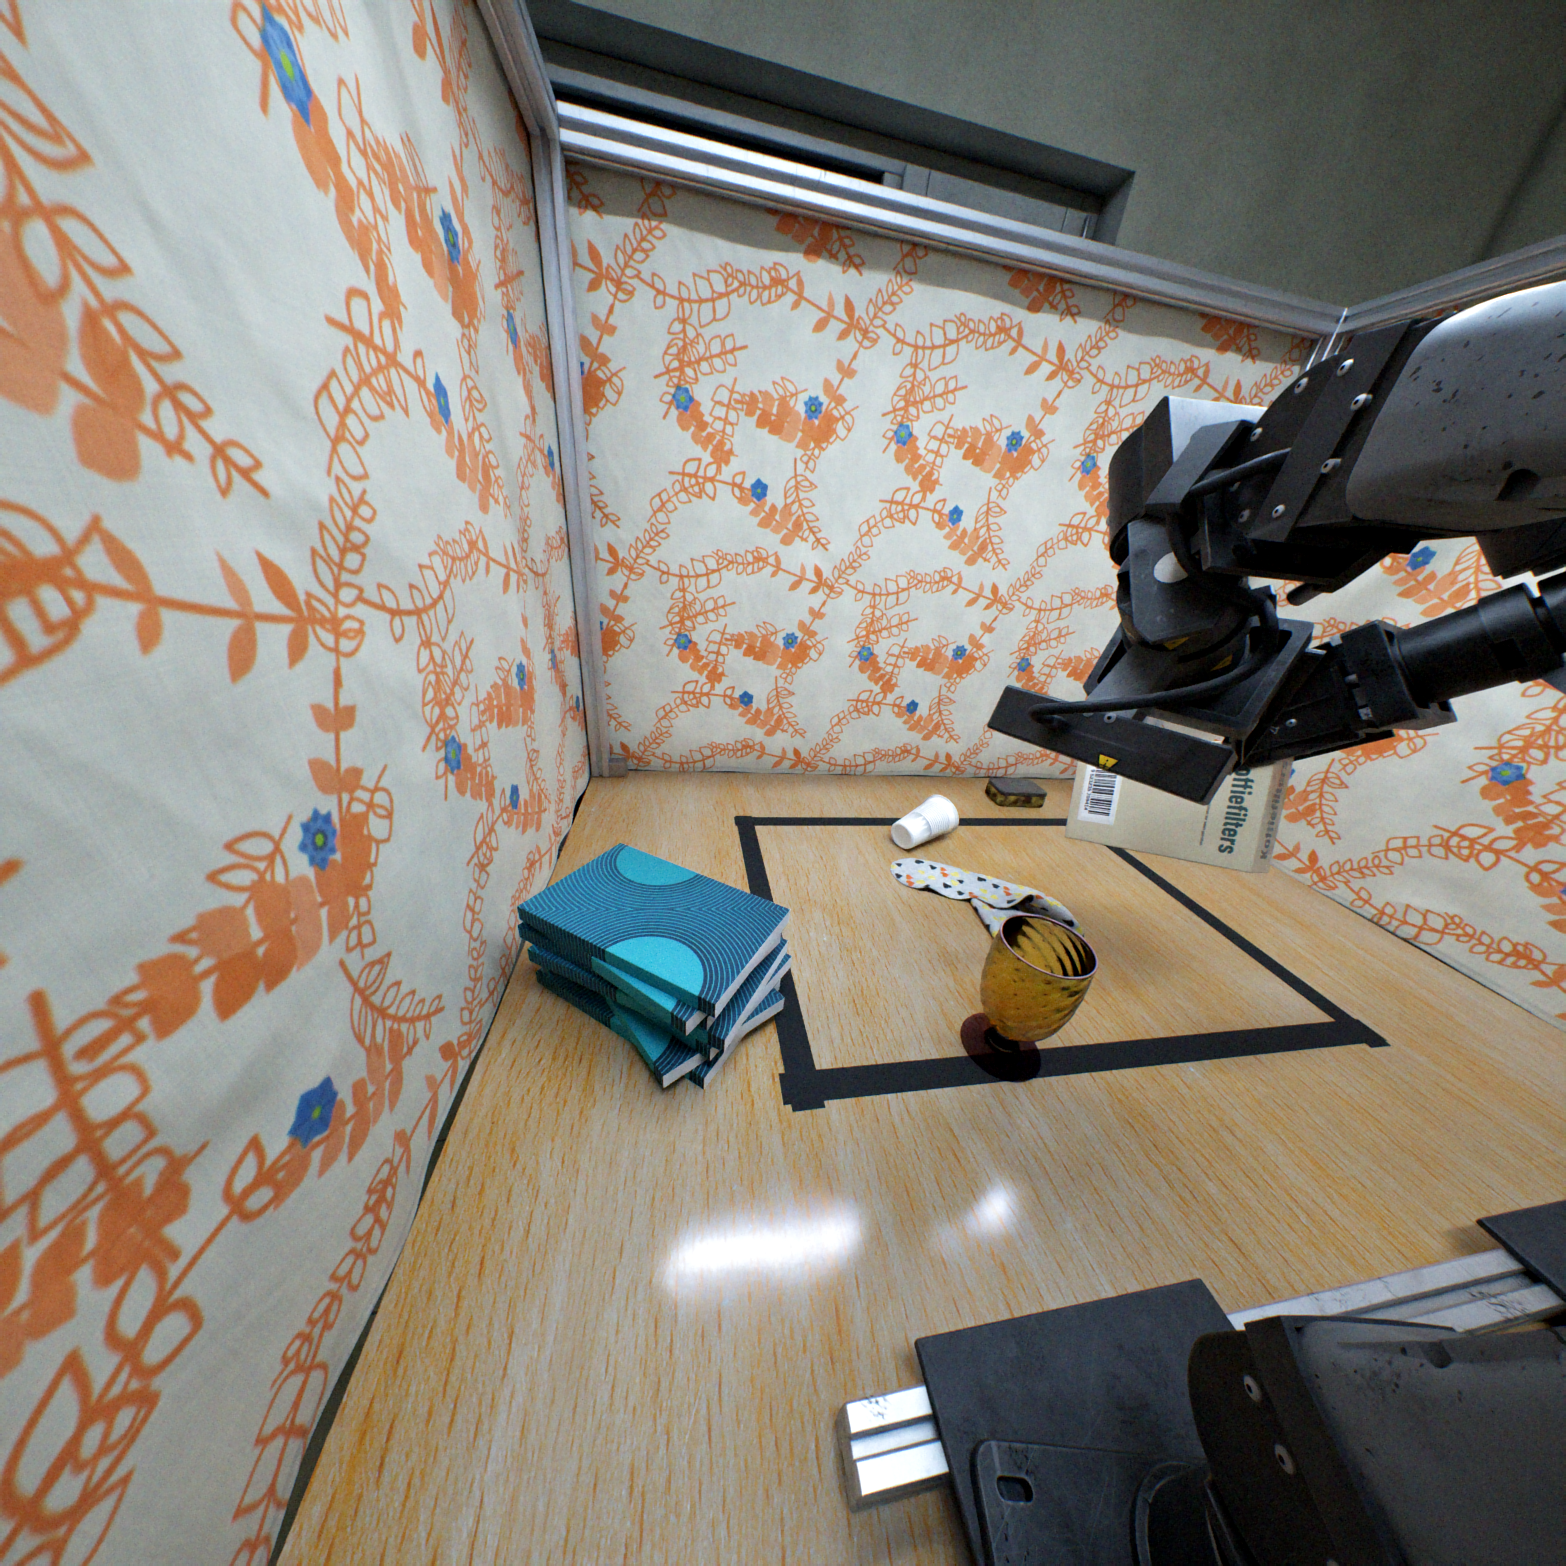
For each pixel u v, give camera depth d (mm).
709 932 425
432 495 342
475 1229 317
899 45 1003
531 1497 233
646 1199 341
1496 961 619
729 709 916
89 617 145
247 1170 202
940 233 623
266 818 209
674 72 1033
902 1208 351
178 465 174
